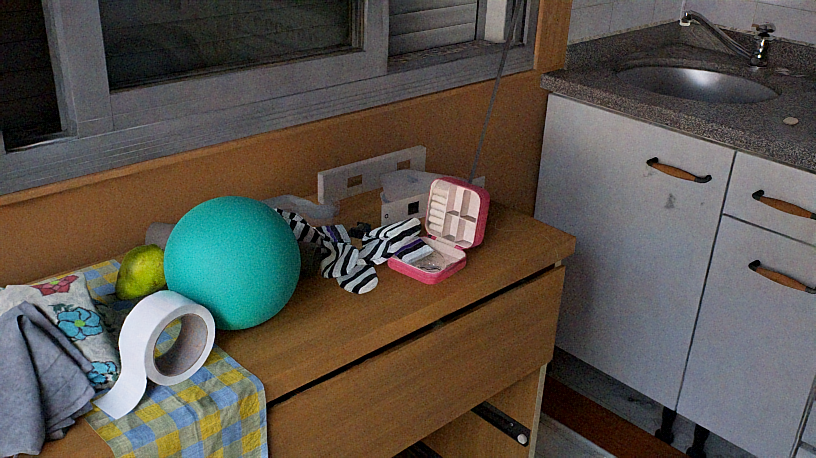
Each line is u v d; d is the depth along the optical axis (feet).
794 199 5.225
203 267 3.290
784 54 6.810
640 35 6.990
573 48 6.383
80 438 2.960
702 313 5.964
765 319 5.607
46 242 4.029
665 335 6.261
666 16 7.313
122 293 3.745
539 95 6.415
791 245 5.324
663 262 6.091
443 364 4.161
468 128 5.958
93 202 4.126
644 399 7.329
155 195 4.359
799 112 5.662
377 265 4.220
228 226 3.335
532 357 4.777
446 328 4.066
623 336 6.568
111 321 3.582
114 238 4.280
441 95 5.579
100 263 4.117
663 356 6.330
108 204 4.188
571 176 6.506
